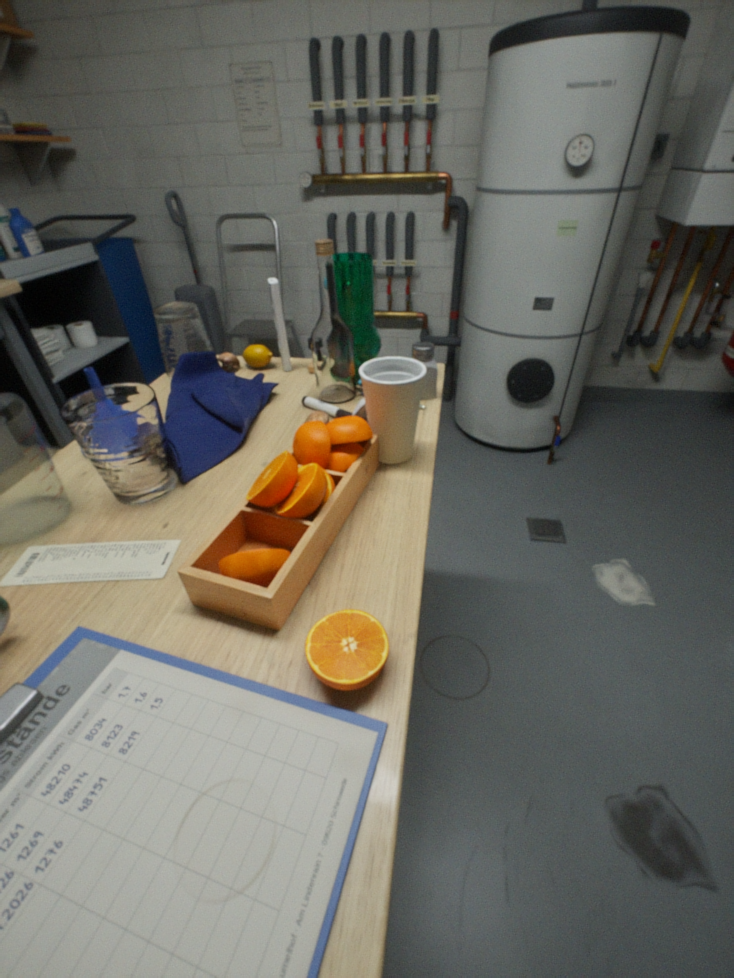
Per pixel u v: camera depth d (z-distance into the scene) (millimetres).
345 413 736
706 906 874
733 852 939
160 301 2666
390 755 332
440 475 2061
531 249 1633
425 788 1050
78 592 467
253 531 507
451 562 1624
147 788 316
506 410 2042
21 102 2137
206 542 449
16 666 400
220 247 2184
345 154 2064
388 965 823
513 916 870
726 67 1532
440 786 1052
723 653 1305
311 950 249
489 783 1054
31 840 293
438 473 2074
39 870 281
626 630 1376
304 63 1891
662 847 948
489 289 1812
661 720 1158
